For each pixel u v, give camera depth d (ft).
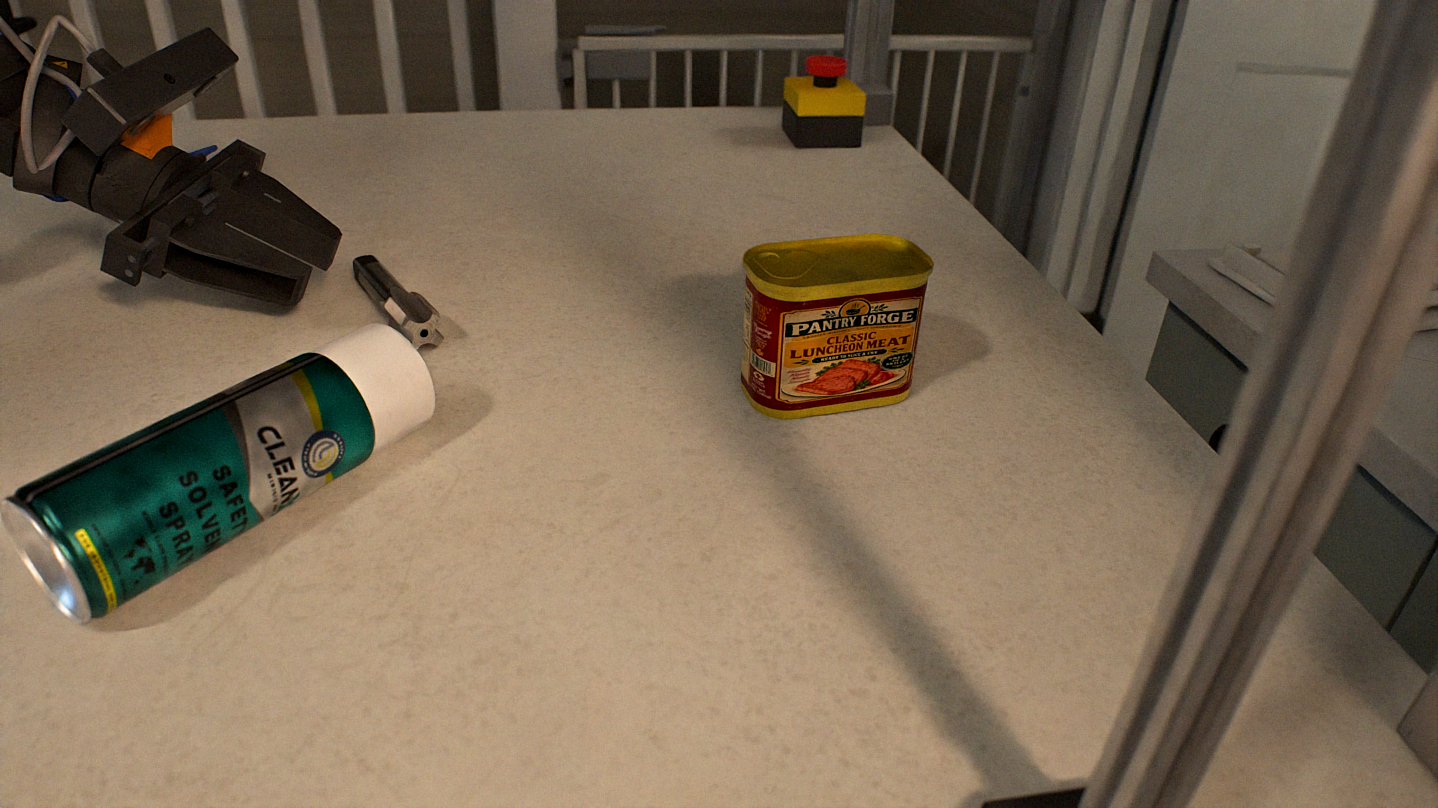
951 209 2.663
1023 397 1.826
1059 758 1.128
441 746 1.120
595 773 1.096
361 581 1.351
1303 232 0.609
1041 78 5.529
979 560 1.428
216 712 1.145
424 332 1.884
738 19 8.491
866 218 2.584
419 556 1.400
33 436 1.621
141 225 1.712
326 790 1.061
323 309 2.052
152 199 1.760
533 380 1.827
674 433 1.690
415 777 1.082
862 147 3.116
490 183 2.735
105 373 1.805
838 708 1.186
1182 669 0.766
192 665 1.206
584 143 3.069
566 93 8.618
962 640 1.289
